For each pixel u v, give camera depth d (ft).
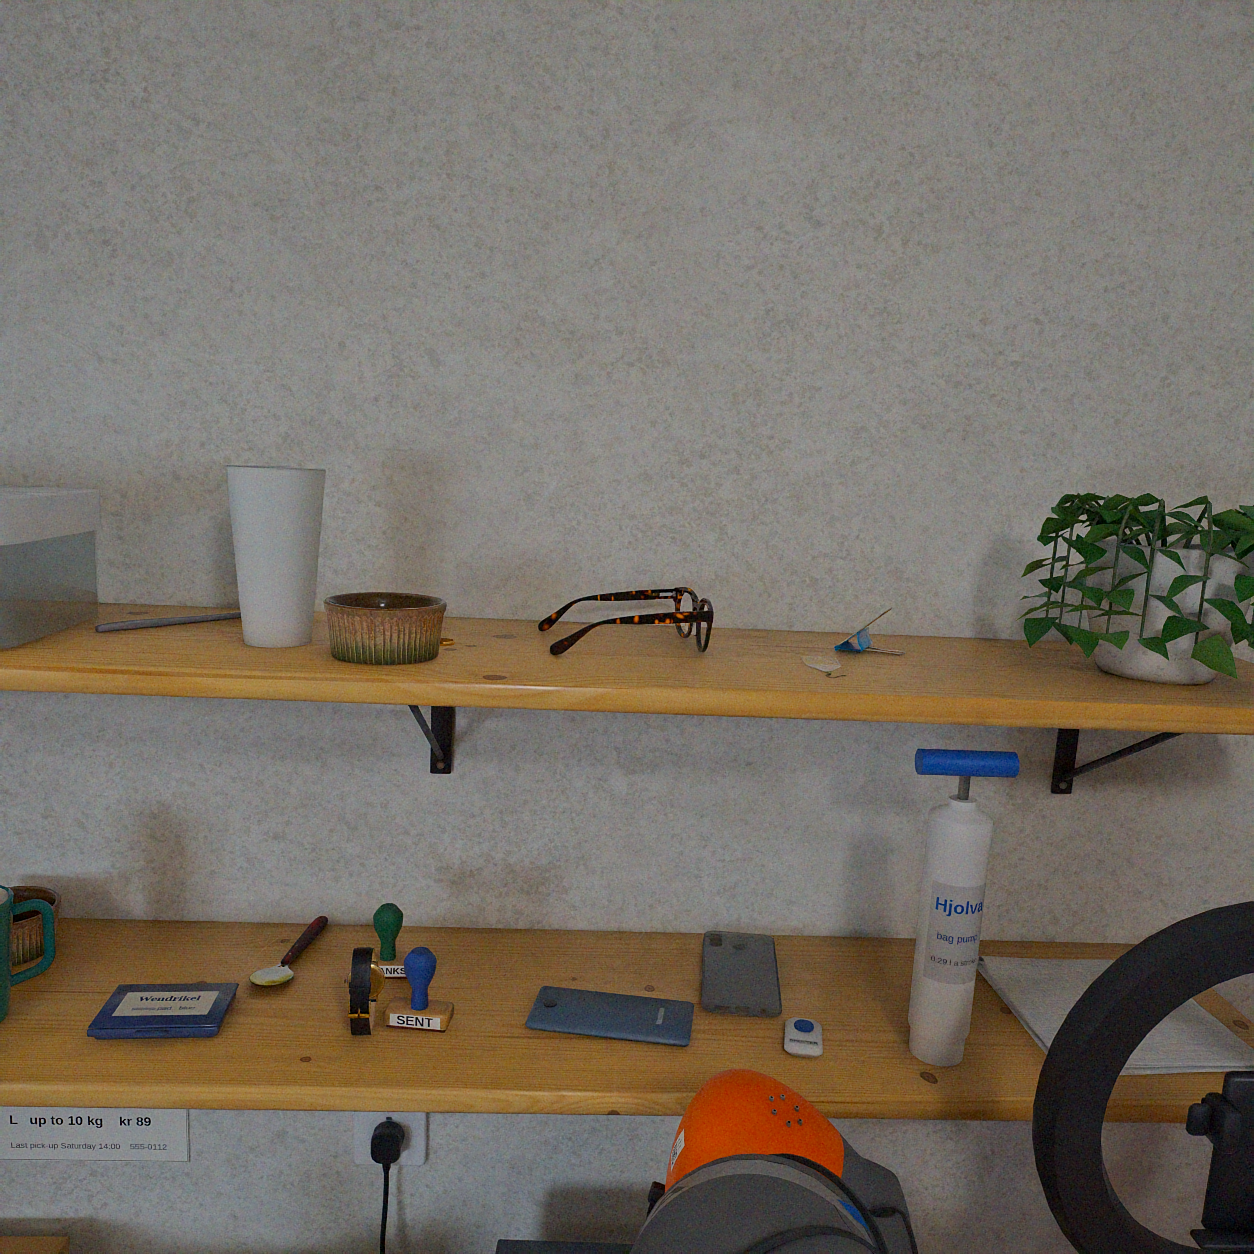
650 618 2.964
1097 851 3.831
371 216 3.333
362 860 3.703
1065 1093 2.283
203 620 3.223
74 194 3.280
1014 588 3.645
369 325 3.391
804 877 3.794
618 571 3.568
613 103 3.310
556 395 3.457
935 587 3.631
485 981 3.376
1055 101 3.372
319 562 3.515
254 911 3.716
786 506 3.557
